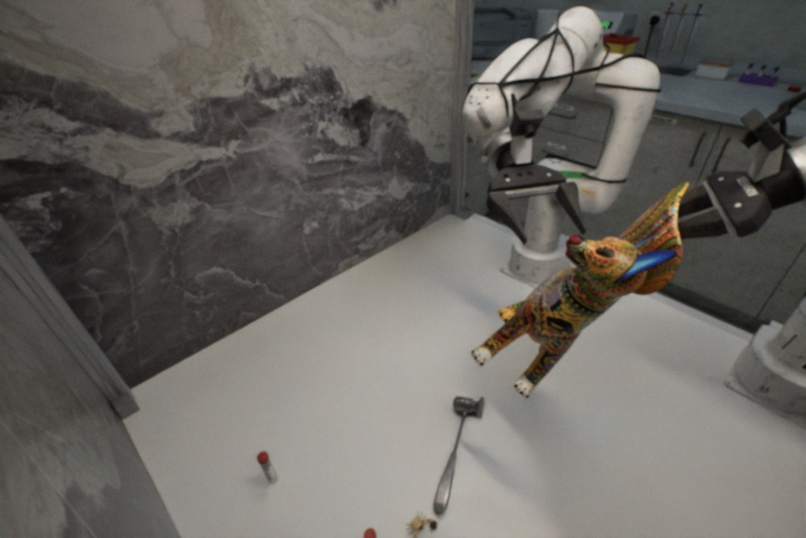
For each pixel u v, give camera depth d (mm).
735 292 1769
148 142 594
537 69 597
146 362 734
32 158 513
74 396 462
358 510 571
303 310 892
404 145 965
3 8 445
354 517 564
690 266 1851
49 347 496
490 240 1104
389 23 797
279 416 688
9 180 506
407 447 643
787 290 1631
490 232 1136
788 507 569
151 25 540
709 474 606
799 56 1752
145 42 543
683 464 618
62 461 299
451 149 1097
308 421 680
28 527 199
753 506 570
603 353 790
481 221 1189
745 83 1802
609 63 679
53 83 498
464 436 656
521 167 595
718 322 858
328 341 820
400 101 900
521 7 2465
